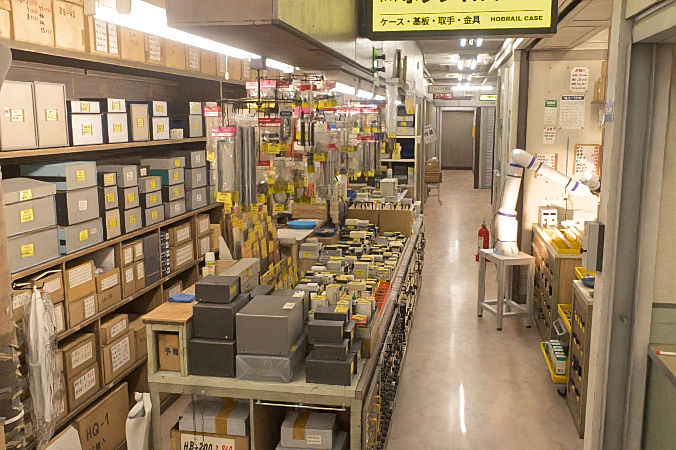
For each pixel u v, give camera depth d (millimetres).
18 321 2508
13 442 2304
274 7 1546
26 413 2567
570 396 3799
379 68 3362
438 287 6596
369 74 3307
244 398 2652
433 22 2735
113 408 3228
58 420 2777
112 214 3185
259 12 1554
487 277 7010
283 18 1599
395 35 2766
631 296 2274
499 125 7466
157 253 3665
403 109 6737
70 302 2848
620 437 2364
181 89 4600
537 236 5481
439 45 6864
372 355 2664
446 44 6772
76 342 2927
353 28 2658
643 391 2326
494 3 2680
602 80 5220
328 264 3763
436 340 5020
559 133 5705
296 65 2755
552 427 3606
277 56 2356
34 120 2569
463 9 2705
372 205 5163
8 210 2449
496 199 7763
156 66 3569
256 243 3363
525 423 3653
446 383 4205
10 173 2900
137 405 2469
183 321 2392
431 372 4387
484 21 2699
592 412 2380
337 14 2302
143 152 4129
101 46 3023
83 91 3447
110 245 3255
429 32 2739
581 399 3458
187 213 4045
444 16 2723
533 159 5230
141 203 3516
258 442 2490
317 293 3313
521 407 3855
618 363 2321
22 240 2525
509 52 5931
